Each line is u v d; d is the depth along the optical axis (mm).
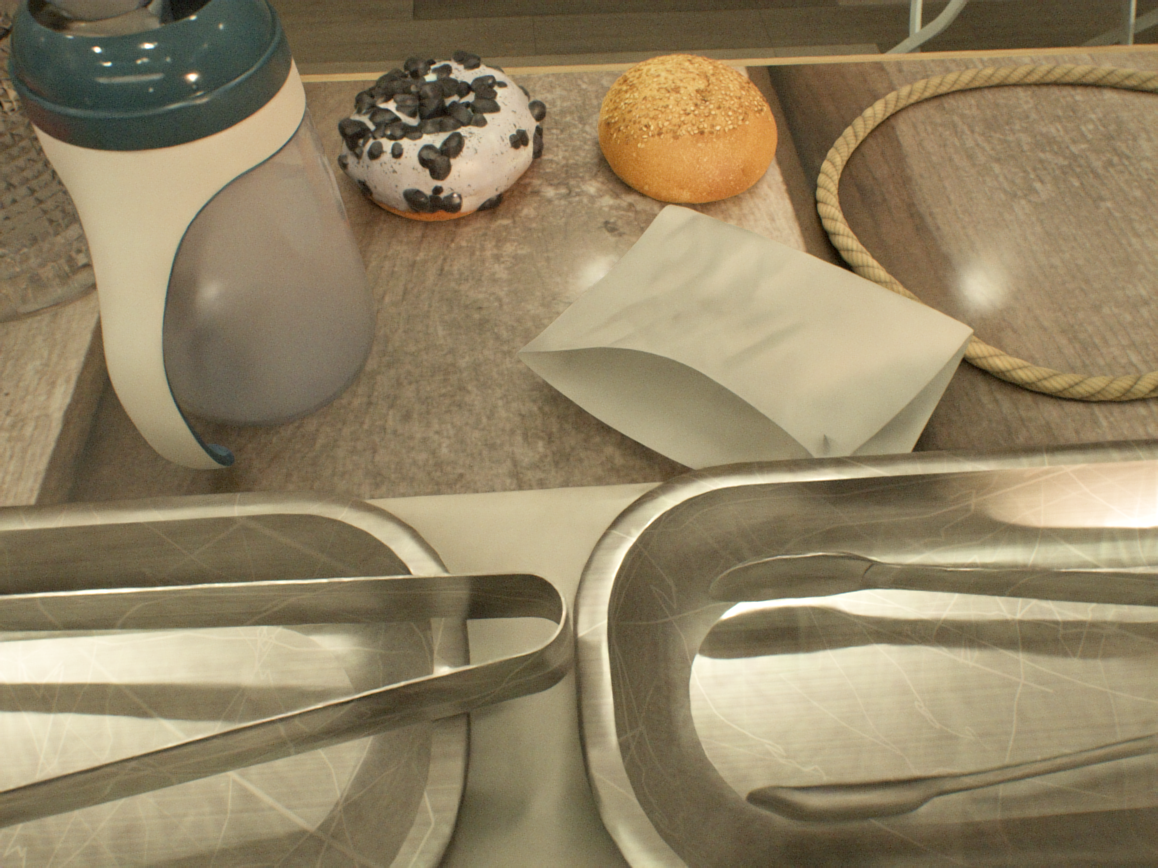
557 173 373
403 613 178
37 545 192
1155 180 372
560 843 172
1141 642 196
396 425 293
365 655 190
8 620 179
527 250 344
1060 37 1848
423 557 187
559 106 402
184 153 211
